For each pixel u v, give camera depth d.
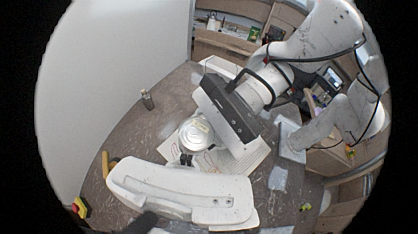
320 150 0.444
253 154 0.337
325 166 0.529
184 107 0.414
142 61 0.323
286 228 0.138
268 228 0.157
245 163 0.313
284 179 0.283
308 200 0.666
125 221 0.110
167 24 0.325
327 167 0.524
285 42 0.140
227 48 0.752
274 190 0.257
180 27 0.408
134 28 0.206
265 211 0.208
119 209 0.131
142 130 0.321
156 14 0.242
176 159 0.154
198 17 1.440
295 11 0.635
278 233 0.130
